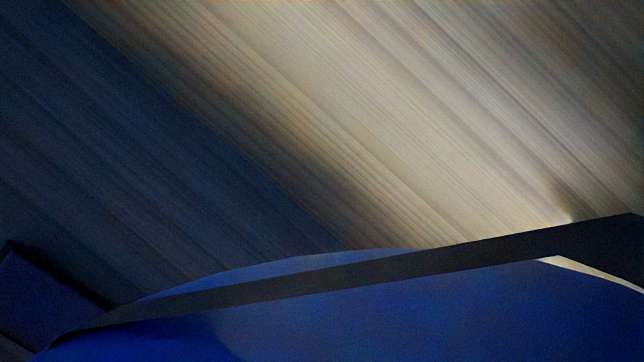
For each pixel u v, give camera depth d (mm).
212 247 301
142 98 293
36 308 280
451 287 94
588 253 59
